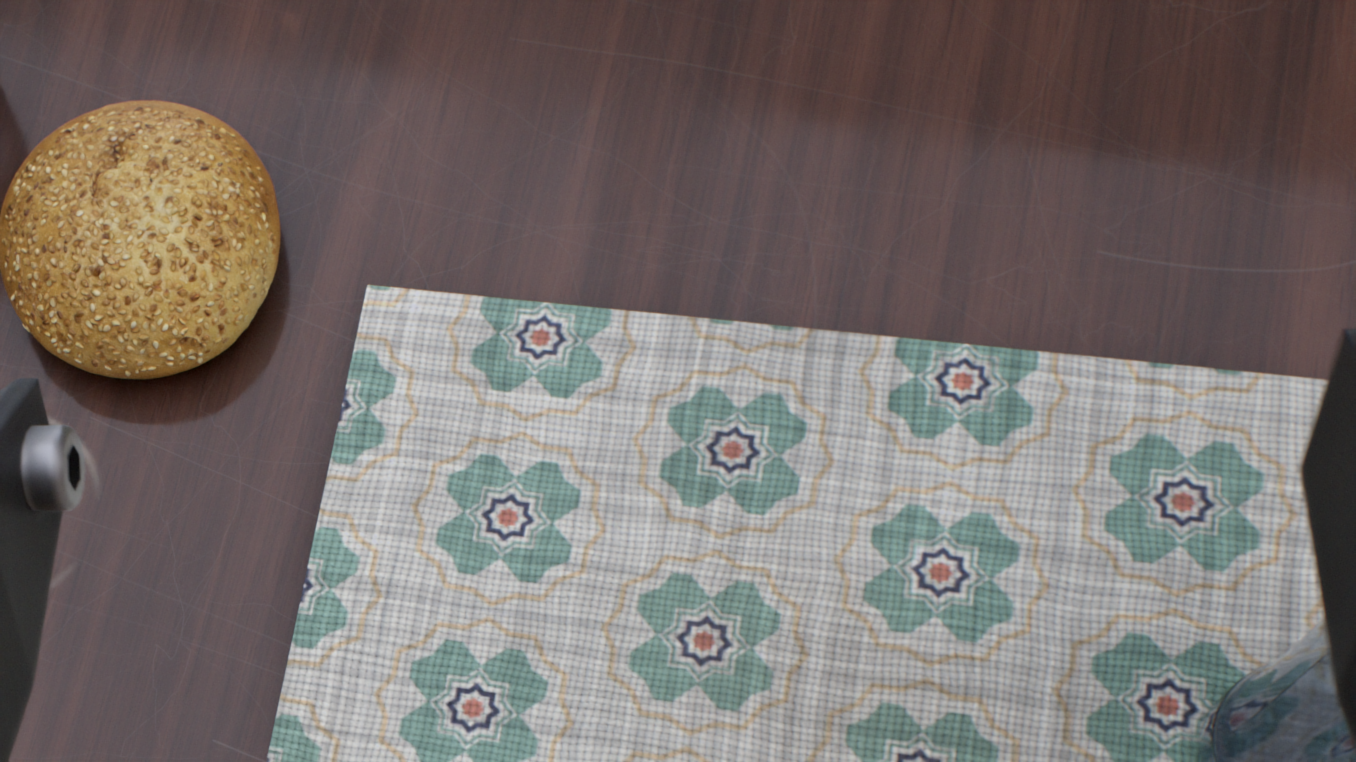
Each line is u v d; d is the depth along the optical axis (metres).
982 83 0.450
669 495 0.431
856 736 0.406
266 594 0.444
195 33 0.496
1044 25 0.452
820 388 0.432
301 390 0.458
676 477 0.432
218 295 0.443
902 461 0.423
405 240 0.466
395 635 0.433
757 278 0.445
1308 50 0.437
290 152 0.480
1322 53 0.436
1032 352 0.425
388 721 0.427
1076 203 0.436
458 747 0.422
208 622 0.444
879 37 0.459
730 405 0.435
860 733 0.406
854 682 0.410
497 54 0.477
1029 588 0.409
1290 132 0.432
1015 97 0.447
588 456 0.437
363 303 0.463
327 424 0.454
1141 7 0.448
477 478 0.441
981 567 0.412
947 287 0.436
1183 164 0.434
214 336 0.449
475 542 0.436
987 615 0.409
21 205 0.455
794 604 0.417
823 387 0.432
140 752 0.437
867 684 0.409
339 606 0.437
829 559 0.419
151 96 0.493
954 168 0.445
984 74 0.451
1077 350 0.425
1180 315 0.423
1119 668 0.400
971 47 0.453
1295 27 0.440
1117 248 0.431
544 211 0.461
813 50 0.461
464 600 0.432
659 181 0.458
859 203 0.446
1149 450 0.413
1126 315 0.426
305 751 0.428
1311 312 0.418
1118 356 0.423
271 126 0.483
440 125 0.474
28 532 0.127
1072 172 0.439
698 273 0.448
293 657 0.436
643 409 0.438
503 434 0.443
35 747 0.443
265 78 0.488
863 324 0.437
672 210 0.455
